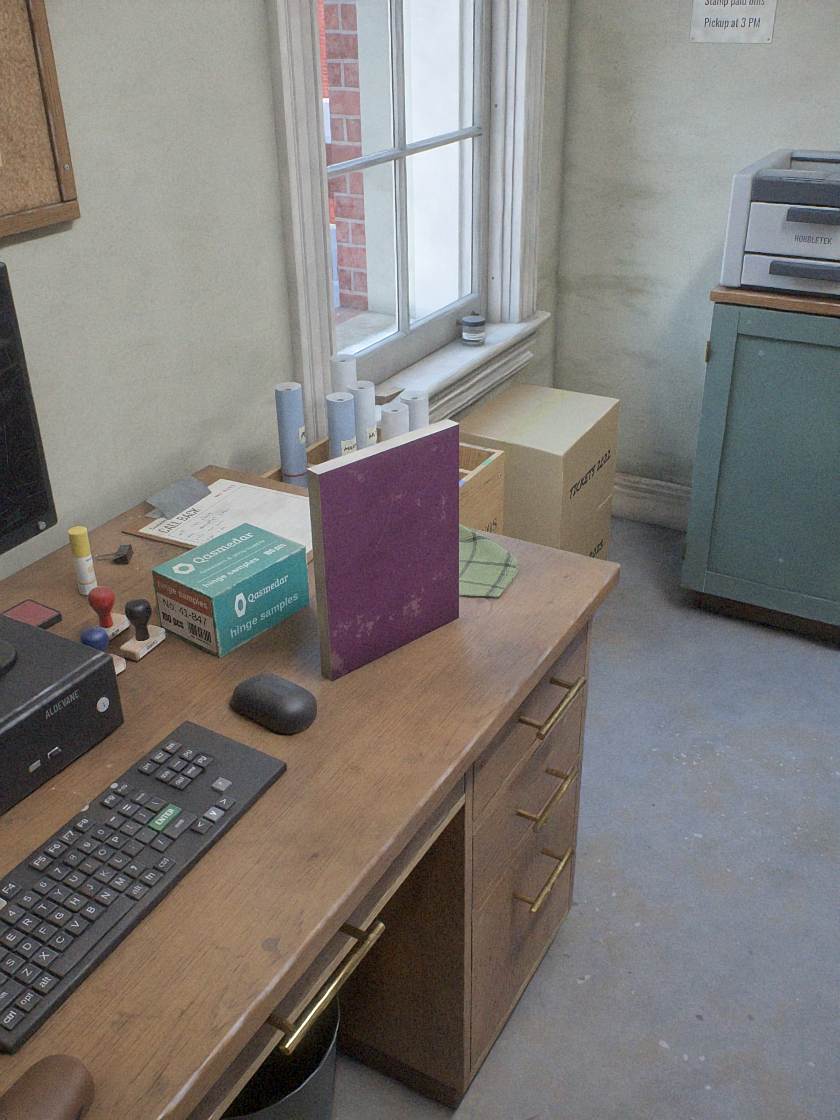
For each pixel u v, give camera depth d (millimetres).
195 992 920
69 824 1068
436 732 1222
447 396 2646
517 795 1480
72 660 1187
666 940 1903
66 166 1492
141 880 1009
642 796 2228
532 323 2915
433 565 1361
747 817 2170
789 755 2336
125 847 1041
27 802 1132
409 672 1326
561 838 1722
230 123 1788
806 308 2332
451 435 1299
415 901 1443
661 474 3238
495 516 2028
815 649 2690
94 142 1552
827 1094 1646
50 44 1428
